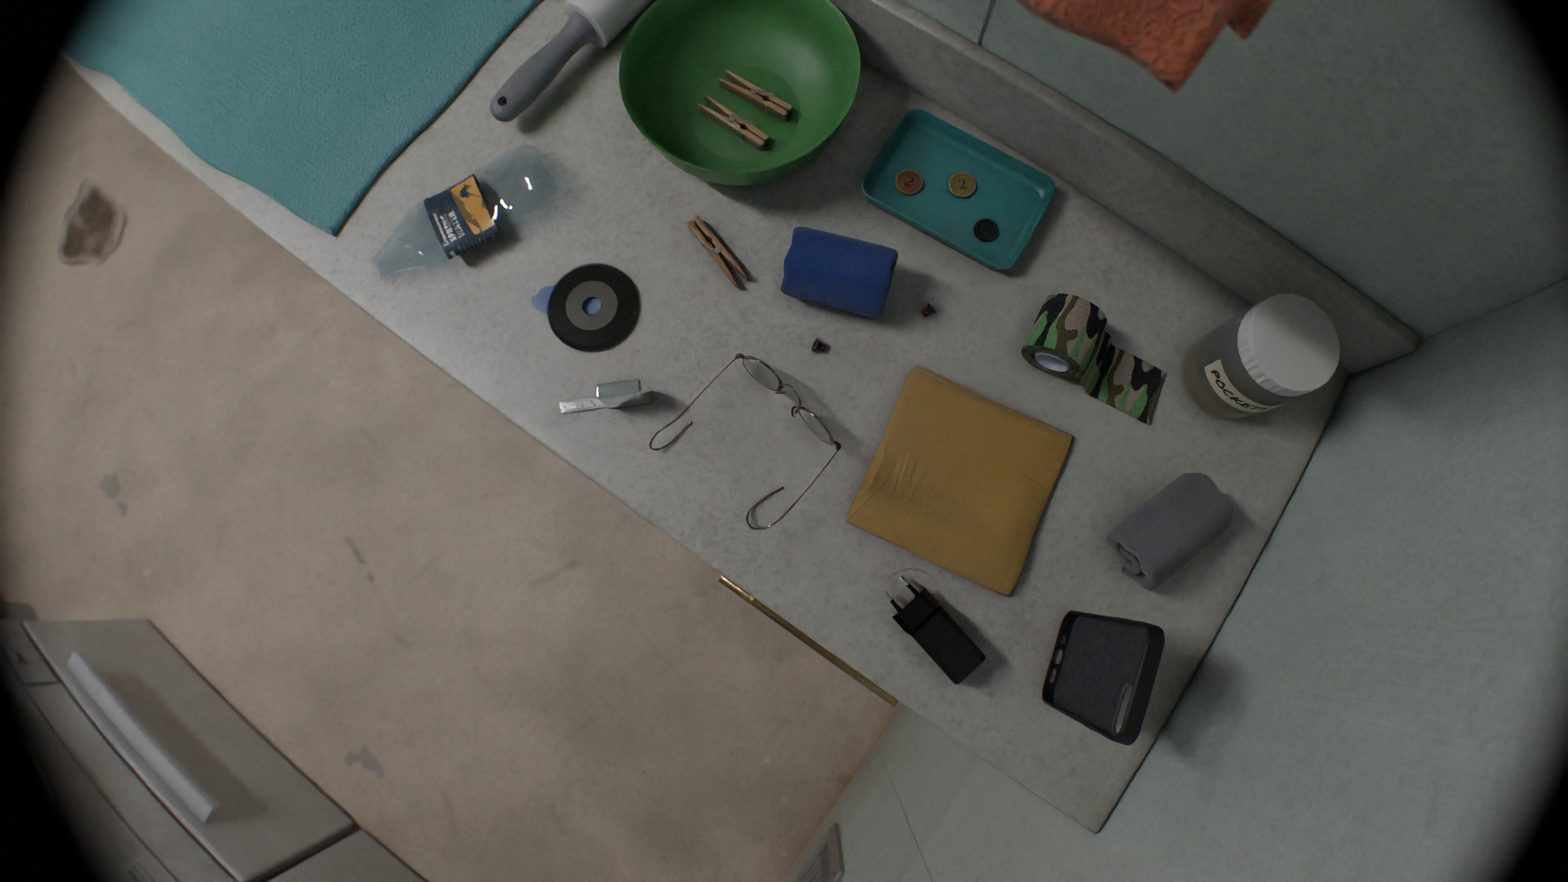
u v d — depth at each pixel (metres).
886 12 0.583
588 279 0.616
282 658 1.432
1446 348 0.493
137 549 1.473
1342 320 0.555
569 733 1.407
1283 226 0.536
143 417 1.528
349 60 0.663
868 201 0.627
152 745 1.094
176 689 1.314
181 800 1.075
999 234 0.623
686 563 1.466
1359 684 0.392
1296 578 0.516
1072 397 0.601
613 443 0.597
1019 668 0.563
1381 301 0.530
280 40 0.670
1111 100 0.540
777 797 1.385
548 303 0.614
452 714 1.414
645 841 1.370
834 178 0.638
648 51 0.615
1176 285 0.619
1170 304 0.616
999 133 0.633
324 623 1.446
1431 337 0.520
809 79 0.641
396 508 1.489
